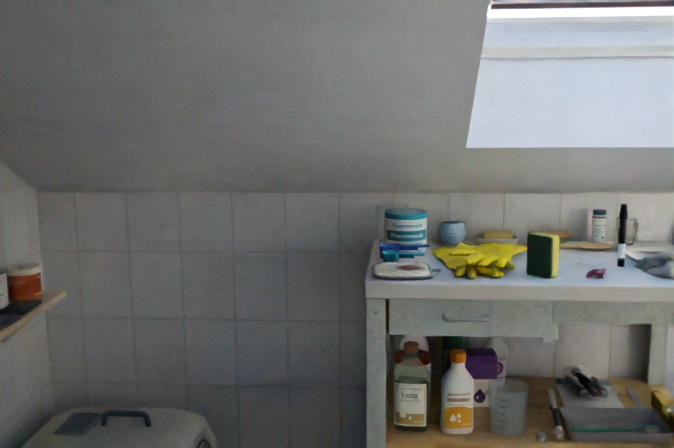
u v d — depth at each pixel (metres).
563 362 2.350
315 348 2.403
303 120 1.906
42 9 1.512
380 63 1.654
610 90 2.038
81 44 1.622
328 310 2.379
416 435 1.966
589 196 2.261
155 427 2.202
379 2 1.457
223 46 1.612
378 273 1.879
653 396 2.108
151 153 2.112
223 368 2.437
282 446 2.466
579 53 2.065
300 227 2.343
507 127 2.026
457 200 2.293
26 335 2.327
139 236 2.386
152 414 2.287
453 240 2.217
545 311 1.845
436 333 1.875
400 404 1.969
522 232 2.294
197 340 2.428
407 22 1.513
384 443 1.928
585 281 1.830
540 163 2.093
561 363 2.351
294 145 2.038
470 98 1.780
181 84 1.763
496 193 2.280
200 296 2.404
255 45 1.605
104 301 2.430
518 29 2.105
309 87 1.757
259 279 2.380
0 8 1.513
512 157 2.063
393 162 2.117
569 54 2.066
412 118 1.879
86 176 2.275
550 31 2.092
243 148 2.065
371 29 1.539
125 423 2.229
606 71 2.056
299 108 1.850
